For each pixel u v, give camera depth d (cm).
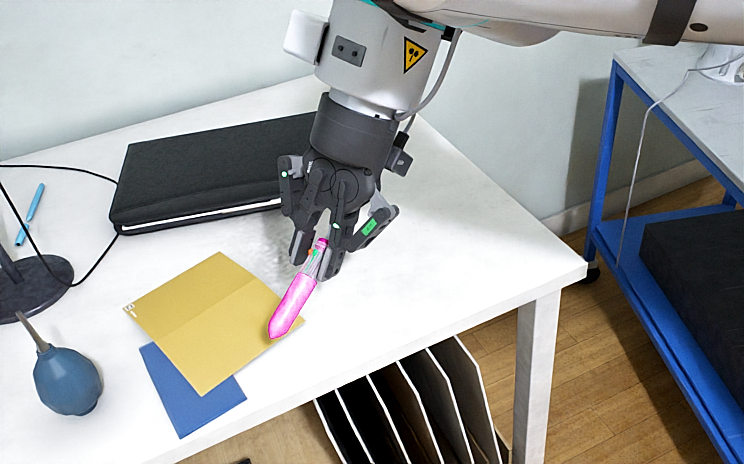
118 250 86.5
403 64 49.6
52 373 60.4
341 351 68.3
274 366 67.7
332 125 52.6
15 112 107.8
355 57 49.3
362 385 120.6
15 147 110.9
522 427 100.9
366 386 99.0
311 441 101.0
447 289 73.9
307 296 59.4
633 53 132.1
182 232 88.3
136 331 74.1
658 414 143.0
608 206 194.7
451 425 95.4
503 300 71.9
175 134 110.8
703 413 119.9
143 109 116.5
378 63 49.1
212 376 67.0
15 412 66.8
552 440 140.5
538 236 79.7
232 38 116.2
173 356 69.1
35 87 106.9
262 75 122.6
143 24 108.5
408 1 34.2
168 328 72.3
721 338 120.4
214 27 113.8
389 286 75.4
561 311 169.4
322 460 98.2
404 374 80.0
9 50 102.4
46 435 64.1
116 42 108.3
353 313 72.5
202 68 116.9
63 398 61.4
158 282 80.5
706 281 129.7
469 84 145.7
